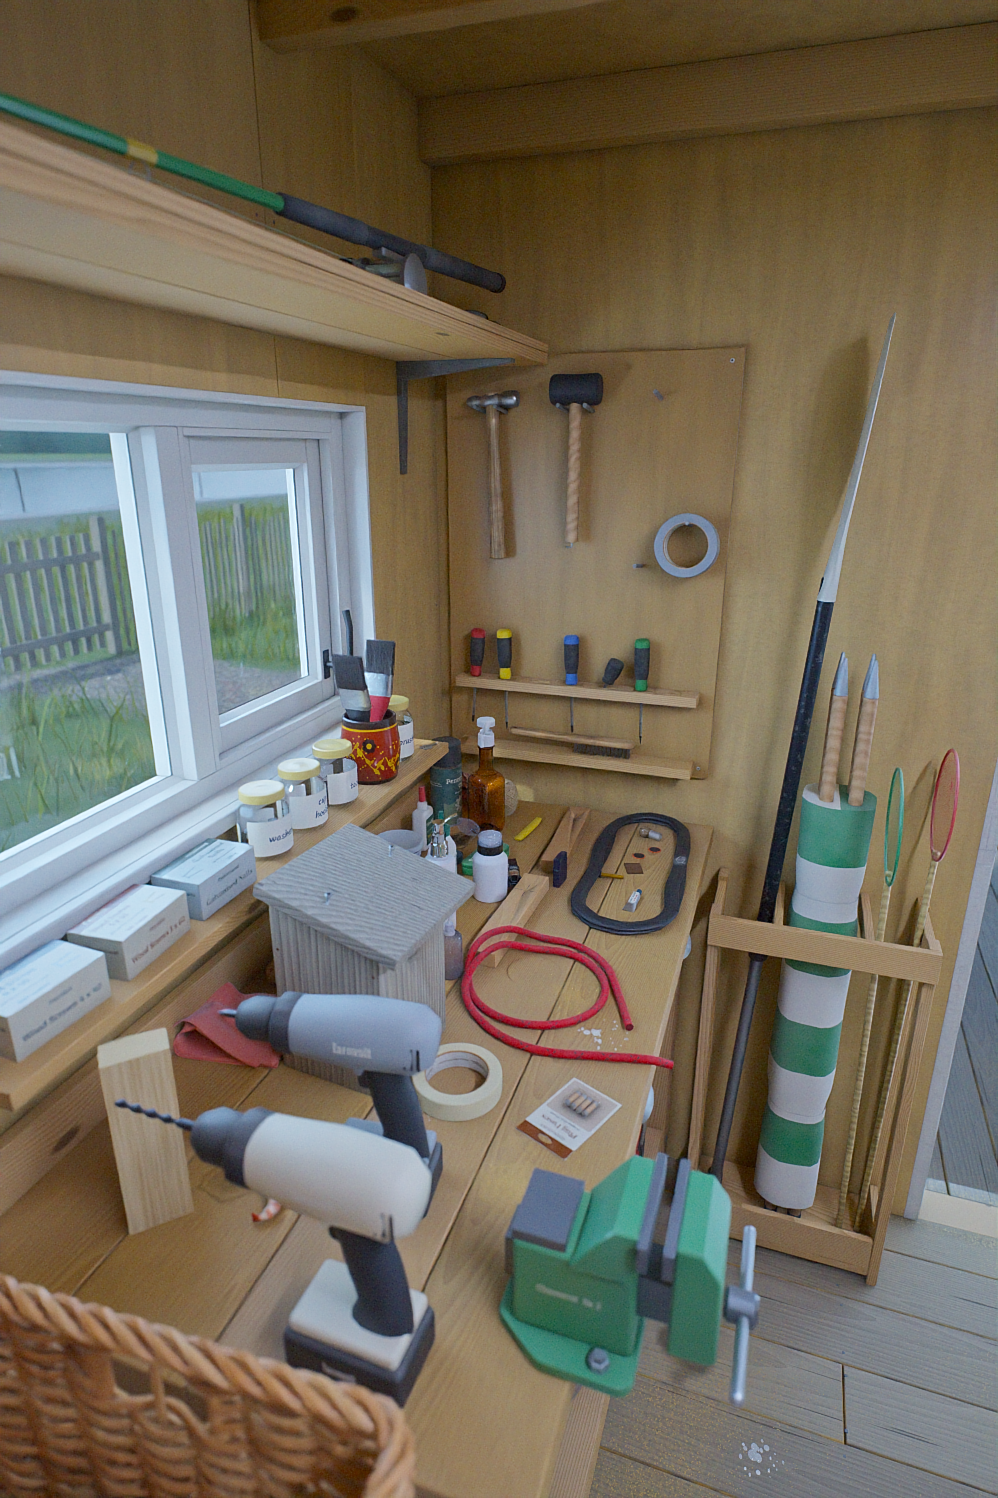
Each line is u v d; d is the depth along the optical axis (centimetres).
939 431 142.8
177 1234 83.7
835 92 129.3
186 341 101.1
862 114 130.6
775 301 144.8
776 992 184.4
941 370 140.1
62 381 85.2
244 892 107.7
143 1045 80.0
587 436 159.9
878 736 161.1
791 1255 182.3
